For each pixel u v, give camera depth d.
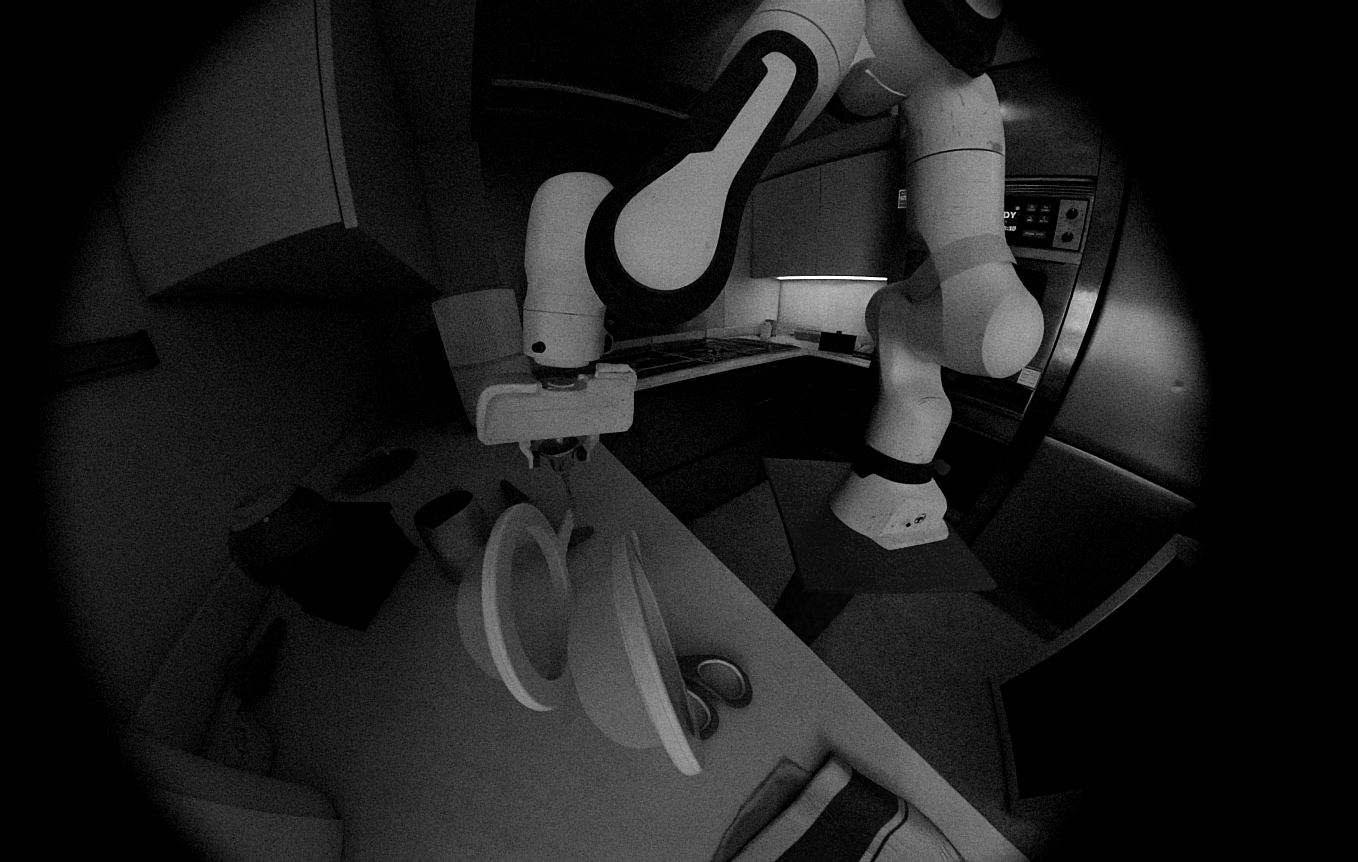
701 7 0.306
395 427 0.857
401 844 0.085
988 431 0.699
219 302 0.240
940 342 0.210
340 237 0.268
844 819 0.088
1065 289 0.339
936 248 0.181
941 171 0.140
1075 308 0.329
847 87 0.143
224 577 0.194
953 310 0.183
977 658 0.594
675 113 0.780
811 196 1.179
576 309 0.234
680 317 0.172
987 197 0.122
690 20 0.350
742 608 0.249
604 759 0.151
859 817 0.086
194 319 0.195
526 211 1.048
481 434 0.275
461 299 0.543
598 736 0.166
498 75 0.500
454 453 0.619
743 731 0.157
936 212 0.166
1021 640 0.552
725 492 1.571
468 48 0.369
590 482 0.469
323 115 0.152
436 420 0.860
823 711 0.155
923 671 0.649
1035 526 0.561
